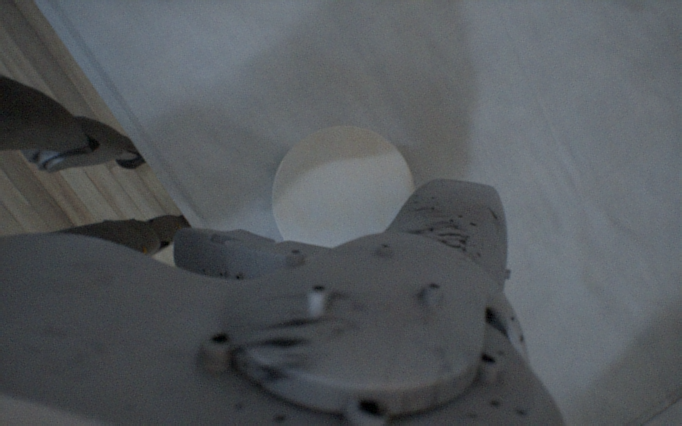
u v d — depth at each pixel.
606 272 0.321
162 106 0.244
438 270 0.058
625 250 0.321
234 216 0.261
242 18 0.244
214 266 0.130
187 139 0.249
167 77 0.242
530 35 0.279
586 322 0.325
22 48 0.897
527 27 0.278
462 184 0.131
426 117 0.275
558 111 0.292
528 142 0.291
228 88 0.249
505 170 0.291
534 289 0.311
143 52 0.237
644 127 0.307
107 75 0.236
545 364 0.324
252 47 0.248
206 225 0.259
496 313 0.068
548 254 0.309
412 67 0.268
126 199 0.984
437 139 0.279
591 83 0.293
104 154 0.724
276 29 0.249
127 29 0.234
